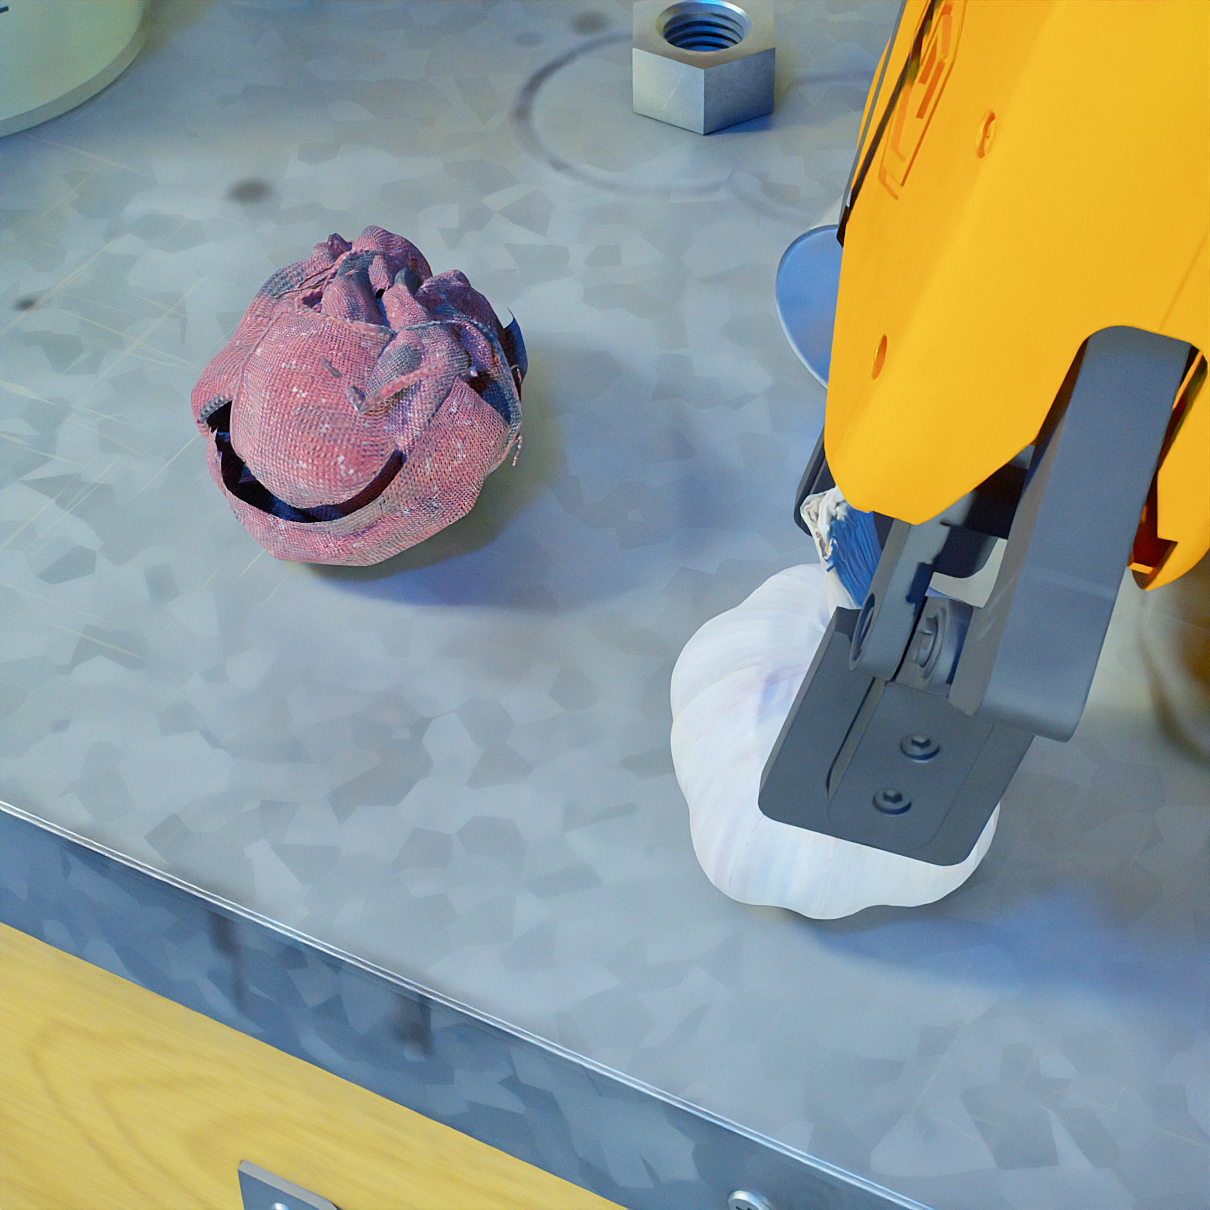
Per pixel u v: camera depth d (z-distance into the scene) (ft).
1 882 1.617
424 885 1.524
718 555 1.710
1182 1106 1.412
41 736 1.608
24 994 1.798
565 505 1.744
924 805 1.335
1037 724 1.128
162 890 1.536
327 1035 1.542
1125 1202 1.372
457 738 1.602
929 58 1.207
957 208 1.091
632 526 1.730
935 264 1.104
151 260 1.932
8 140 2.038
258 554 1.716
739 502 1.744
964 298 1.096
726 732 1.440
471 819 1.558
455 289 1.725
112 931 1.589
